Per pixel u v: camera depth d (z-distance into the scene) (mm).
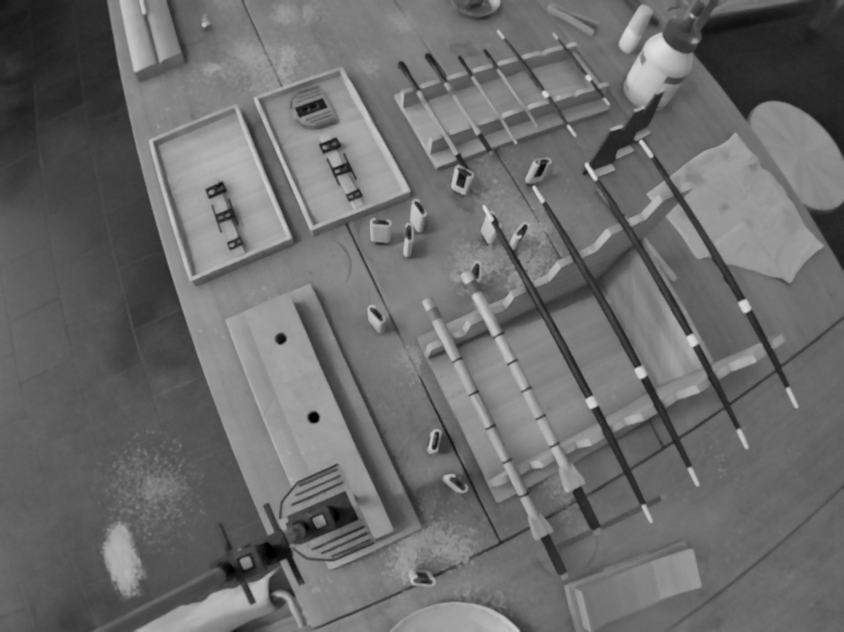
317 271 524
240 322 491
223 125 568
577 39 648
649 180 583
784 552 457
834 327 542
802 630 431
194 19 627
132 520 1206
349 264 528
